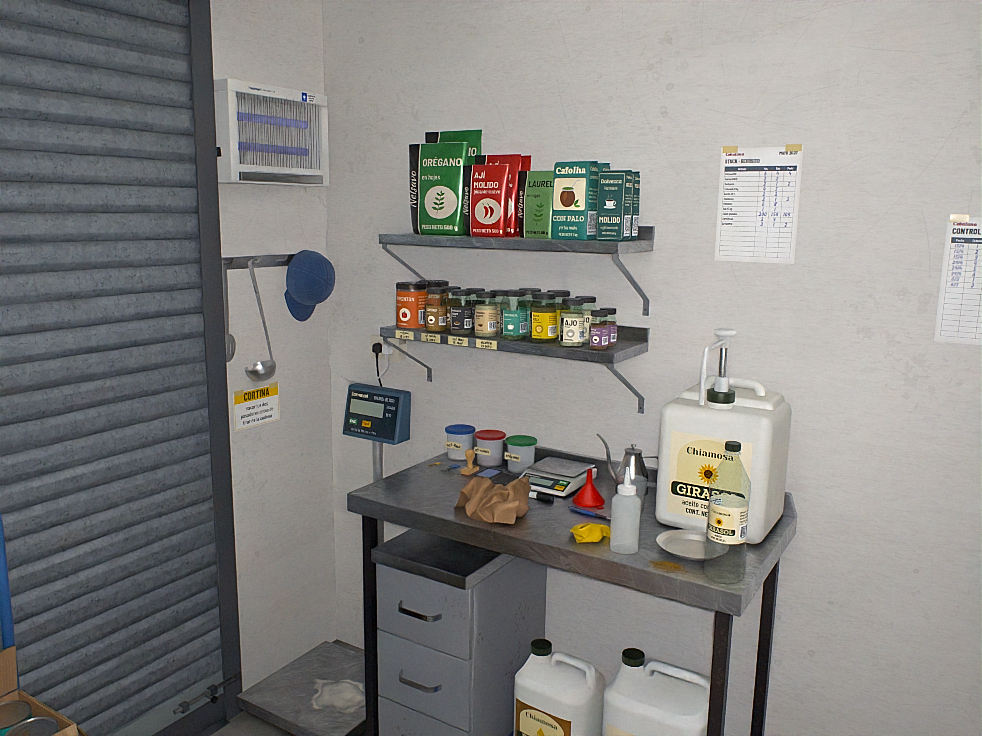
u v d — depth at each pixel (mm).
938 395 1968
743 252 2165
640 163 2281
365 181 2815
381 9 2672
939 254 1922
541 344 2267
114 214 2193
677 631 2437
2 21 1896
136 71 2200
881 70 1929
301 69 2753
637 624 2506
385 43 2684
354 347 2958
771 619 2201
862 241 2007
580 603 2605
